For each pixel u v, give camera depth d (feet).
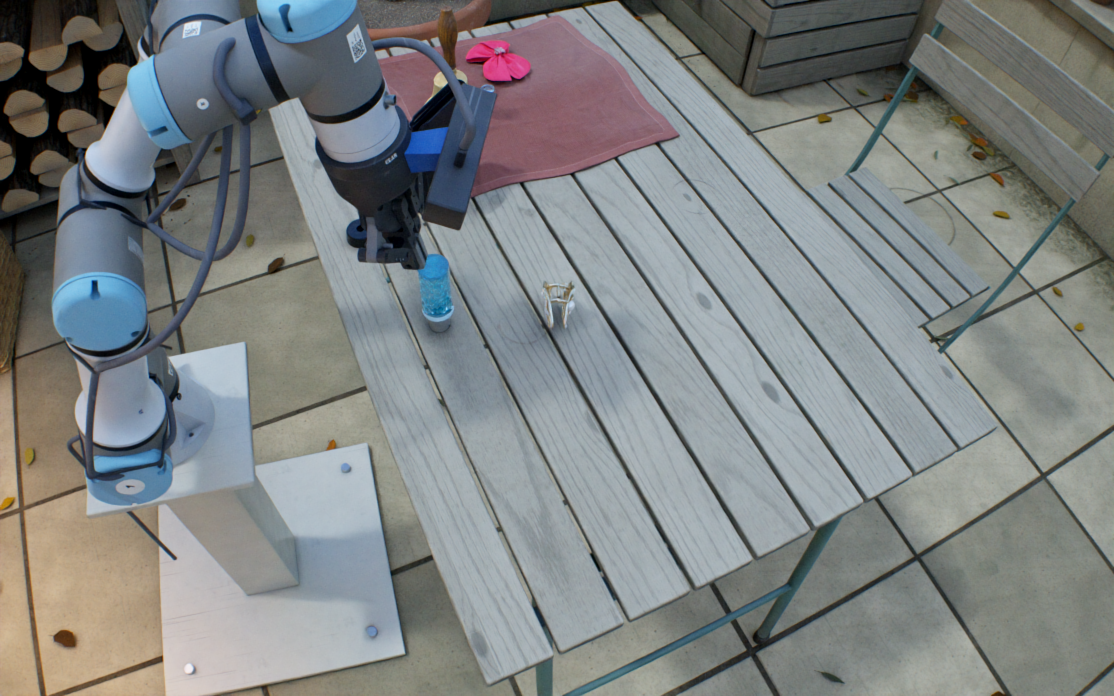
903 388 2.638
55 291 1.807
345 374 5.383
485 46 3.658
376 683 4.159
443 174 1.827
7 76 5.041
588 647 4.349
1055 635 4.422
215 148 6.725
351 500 4.768
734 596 4.562
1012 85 6.924
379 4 5.942
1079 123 3.447
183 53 1.515
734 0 7.119
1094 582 4.639
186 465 3.009
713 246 2.996
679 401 2.566
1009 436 5.313
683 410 2.546
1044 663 4.313
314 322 5.638
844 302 2.873
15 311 5.456
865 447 2.490
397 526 4.734
